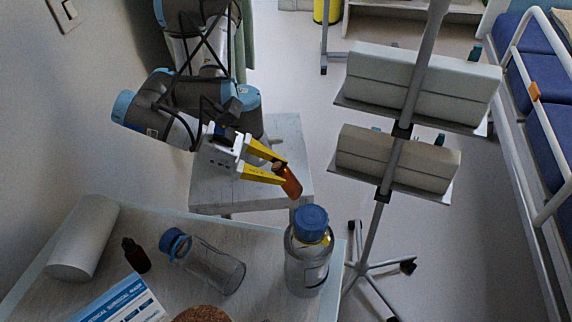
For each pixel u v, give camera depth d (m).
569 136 1.217
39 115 0.822
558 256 1.088
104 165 1.071
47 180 0.872
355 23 3.282
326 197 1.902
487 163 2.061
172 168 1.501
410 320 1.463
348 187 1.948
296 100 2.490
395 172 1.112
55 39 0.835
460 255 1.662
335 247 0.730
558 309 1.233
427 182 1.090
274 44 3.030
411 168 1.076
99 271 0.696
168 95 0.657
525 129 1.438
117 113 0.588
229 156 0.637
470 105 0.864
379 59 0.870
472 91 0.837
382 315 1.478
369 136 1.083
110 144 1.085
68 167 0.932
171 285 0.675
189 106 0.677
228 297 0.658
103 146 1.055
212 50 0.630
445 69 0.828
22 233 0.824
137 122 0.597
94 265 0.665
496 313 1.479
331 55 2.732
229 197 0.907
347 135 1.088
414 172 1.083
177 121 0.613
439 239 1.721
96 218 0.696
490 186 1.944
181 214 0.790
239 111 0.590
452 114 0.899
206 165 0.984
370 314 1.481
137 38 1.139
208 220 0.778
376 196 1.133
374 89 0.934
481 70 0.820
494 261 1.639
